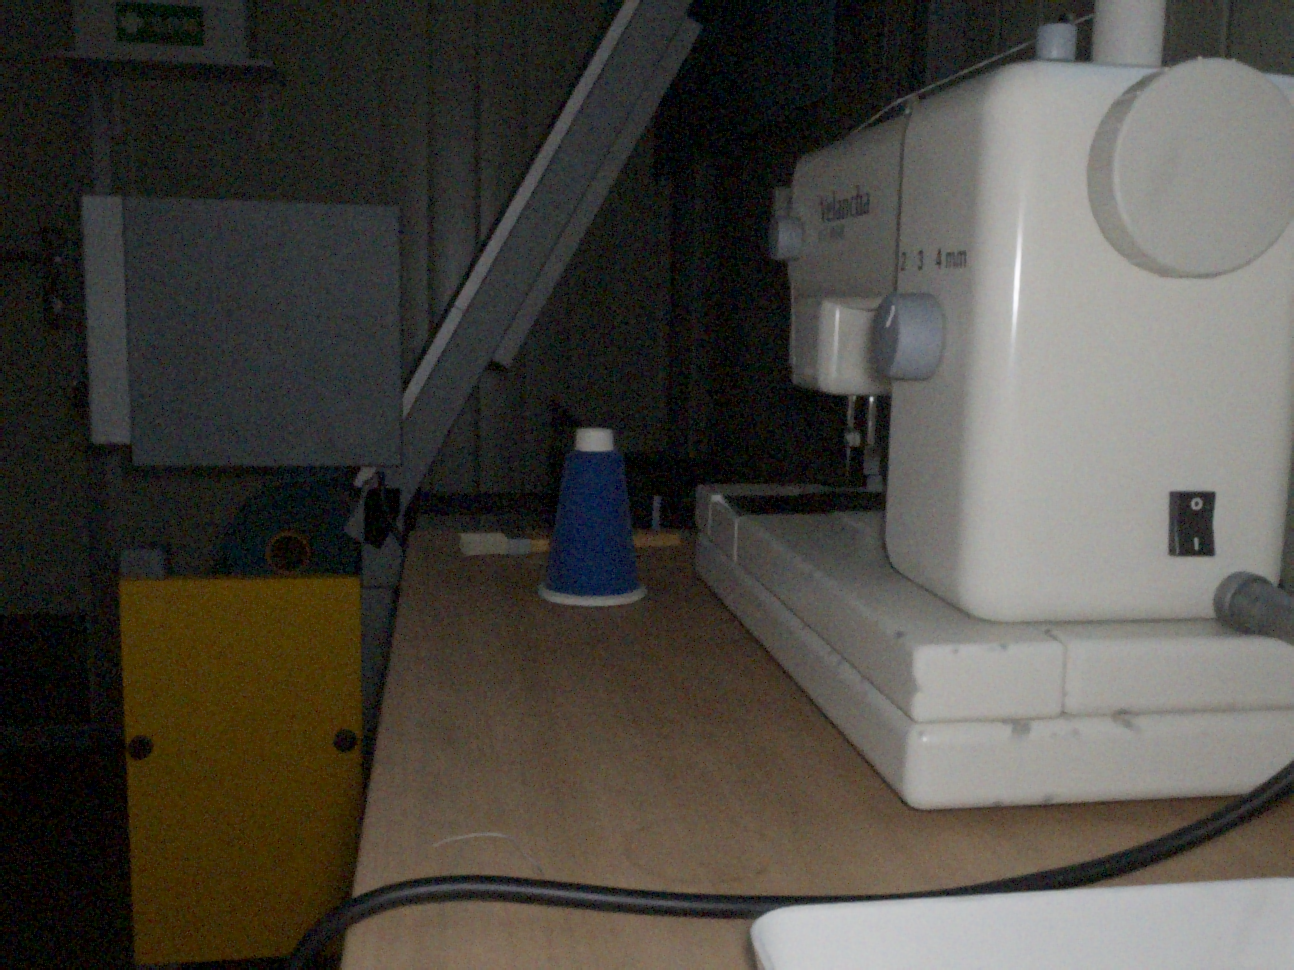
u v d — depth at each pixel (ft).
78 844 7.046
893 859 1.404
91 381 3.668
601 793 1.575
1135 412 1.493
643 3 3.829
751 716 1.883
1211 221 1.400
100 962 5.808
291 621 3.856
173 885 3.916
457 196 8.441
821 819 1.509
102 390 3.675
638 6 3.833
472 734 1.779
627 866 1.372
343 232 3.718
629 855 1.400
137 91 8.034
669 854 1.404
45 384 8.268
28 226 8.113
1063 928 1.113
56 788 7.834
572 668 2.110
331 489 4.463
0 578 8.400
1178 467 1.512
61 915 6.238
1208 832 1.282
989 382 1.480
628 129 4.391
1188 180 1.389
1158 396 1.495
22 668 8.495
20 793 7.682
